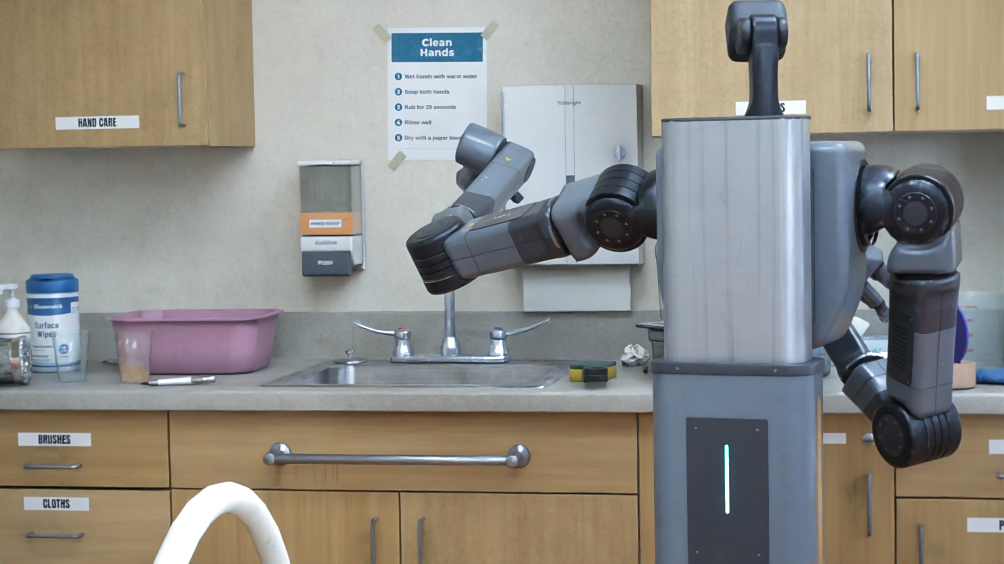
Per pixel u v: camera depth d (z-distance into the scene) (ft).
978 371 12.751
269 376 13.972
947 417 10.626
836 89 13.342
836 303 10.188
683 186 10.016
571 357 14.801
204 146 14.360
